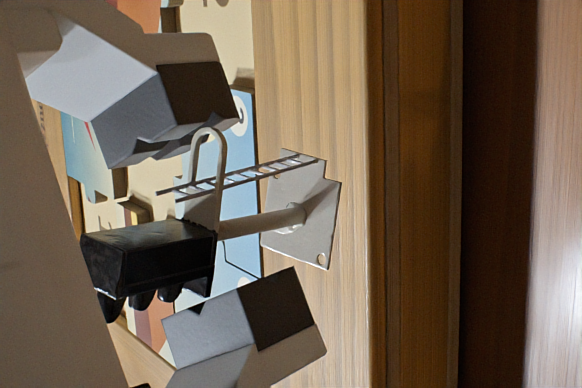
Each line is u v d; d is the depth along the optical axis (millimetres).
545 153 267
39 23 107
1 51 92
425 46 271
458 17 278
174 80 125
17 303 83
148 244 119
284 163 156
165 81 124
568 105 256
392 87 266
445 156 287
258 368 118
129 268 116
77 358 86
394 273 282
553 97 260
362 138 266
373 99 262
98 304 92
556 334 276
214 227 131
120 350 482
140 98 126
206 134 142
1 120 88
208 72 132
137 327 453
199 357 127
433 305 297
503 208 286
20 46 103
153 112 125
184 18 363
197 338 127
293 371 124
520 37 266
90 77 123
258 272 335
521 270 284
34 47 105
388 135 269
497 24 273
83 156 473
